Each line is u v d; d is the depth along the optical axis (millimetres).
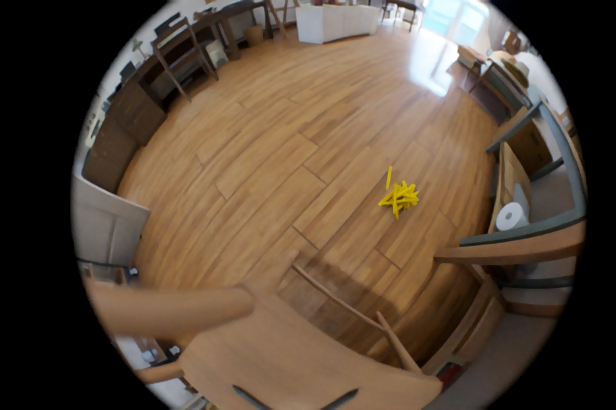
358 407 87
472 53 923
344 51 1028
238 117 782
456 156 714
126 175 730
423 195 649
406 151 709
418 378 102
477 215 621
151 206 634
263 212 629
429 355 431
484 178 683
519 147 490
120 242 375
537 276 208
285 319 136
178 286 517
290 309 191
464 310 489
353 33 1126
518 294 286
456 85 979
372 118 763
